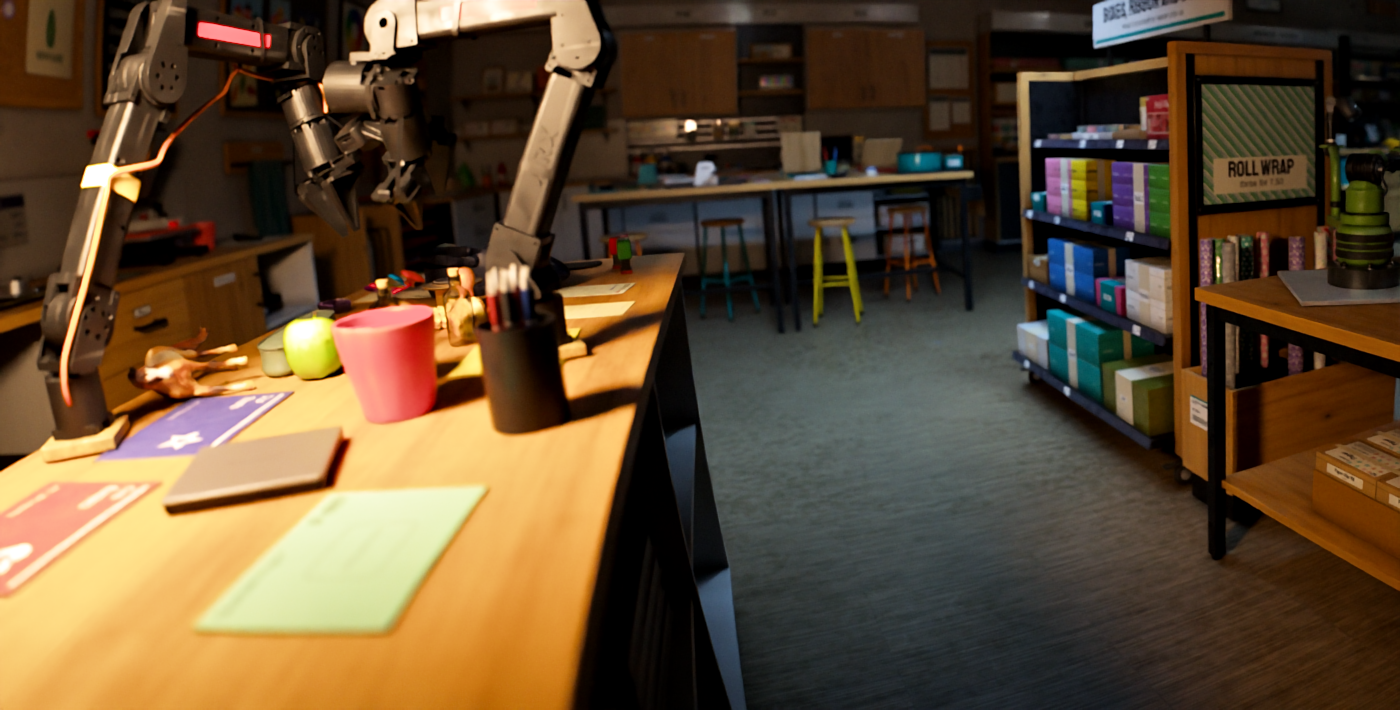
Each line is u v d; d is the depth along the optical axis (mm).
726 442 2672
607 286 1185
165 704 143
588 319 951
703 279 4628
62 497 225
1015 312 4907
